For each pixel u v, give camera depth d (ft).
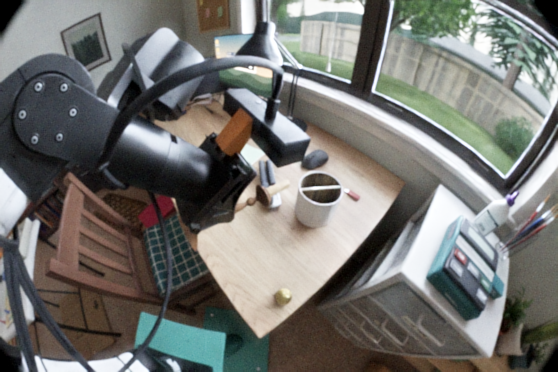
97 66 3.040
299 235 1.499
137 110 0.173
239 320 2.864
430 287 0.812
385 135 1.883
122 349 2.032
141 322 0.981
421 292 0.815
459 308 0.639
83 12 1.488
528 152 0.658
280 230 1.529
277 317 1.072
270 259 1.360
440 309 0.712
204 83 3.350
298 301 1.148
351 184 1.889
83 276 0.863
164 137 0.395
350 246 1.427
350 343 2.554
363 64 1.829
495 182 1.134
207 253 1.369
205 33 3.595
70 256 0.835
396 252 1.582
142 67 0.270
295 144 0.451
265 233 1.508
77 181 1.304
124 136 0.290
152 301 1.643
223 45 2.405
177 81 0.173
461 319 0.617
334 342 2.599
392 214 2.396
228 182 0.535
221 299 3.146
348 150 2.293
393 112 1.901
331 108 2.303
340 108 2.189
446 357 0.721
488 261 0.660
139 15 2.912
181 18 3.905
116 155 0.287
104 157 0.214
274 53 1.243
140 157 0.336
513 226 0.825
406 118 1.803
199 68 0.180
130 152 0.312
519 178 0.826
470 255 0.740
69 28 1.475
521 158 0.763
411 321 0.994
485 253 0.698
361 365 2.222
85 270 2.995
